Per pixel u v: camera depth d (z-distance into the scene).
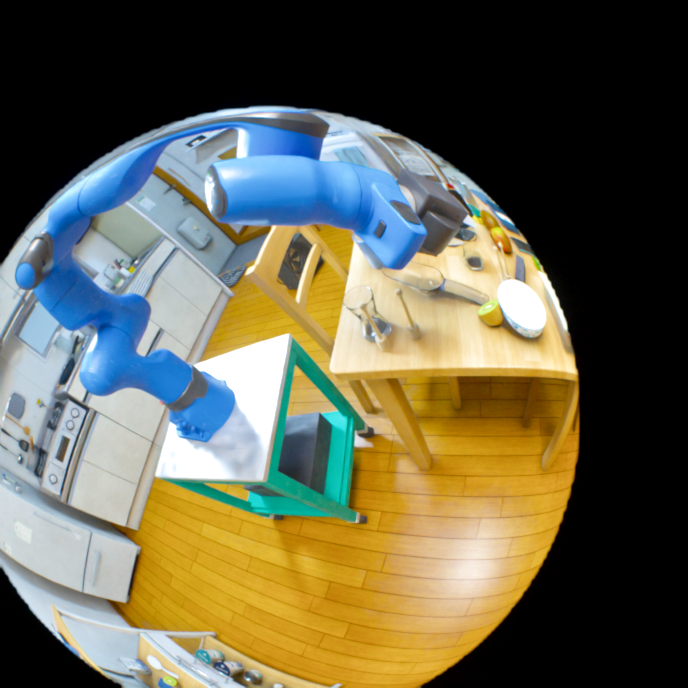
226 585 1.288
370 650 0.773
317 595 1.033
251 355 0.850
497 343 0.375
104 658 0.746
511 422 0.853
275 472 0.677
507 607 0.458
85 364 0.525
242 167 0.178
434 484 0.979
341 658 0.813
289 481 0.715
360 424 1.128
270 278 0.768
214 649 1.044
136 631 0.835
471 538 0.789
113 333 0.554
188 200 2.684
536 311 0.297
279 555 1.220
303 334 1.753
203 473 0.752
